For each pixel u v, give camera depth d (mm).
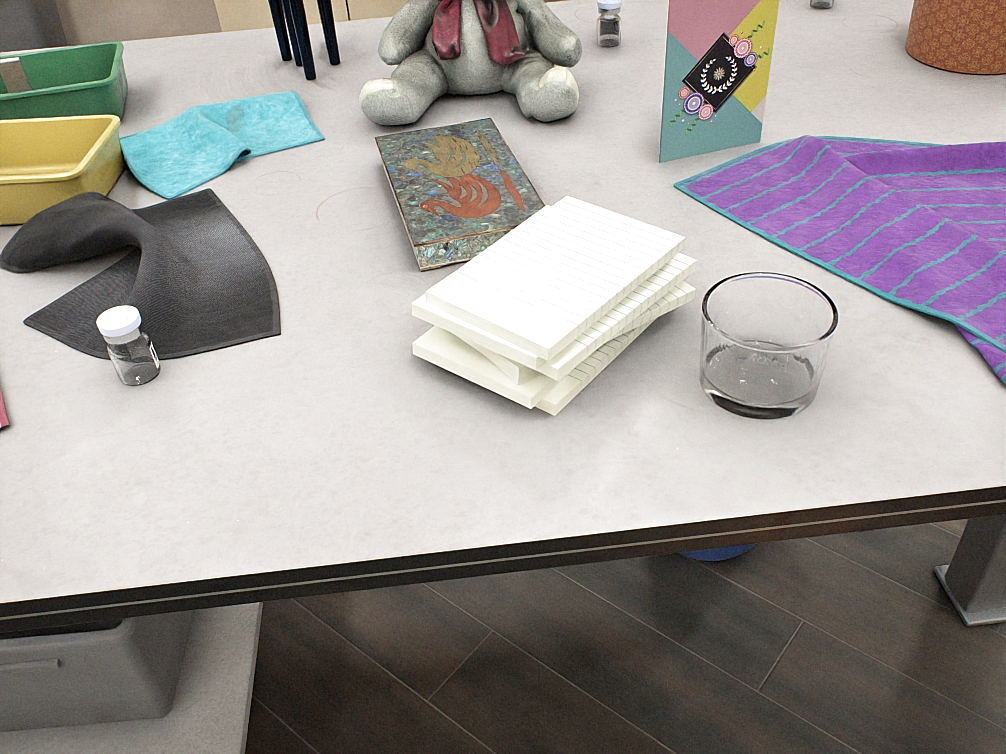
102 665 985
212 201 829
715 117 830
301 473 559
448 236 711
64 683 1002
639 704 1291
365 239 766
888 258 689
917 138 850
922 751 1217
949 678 1295
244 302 702
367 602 1451
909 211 732
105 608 509
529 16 950
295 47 1055
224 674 1104
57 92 932
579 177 829
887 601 1399
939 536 1488
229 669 1109
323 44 1127
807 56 1013
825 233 729
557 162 853
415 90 911
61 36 3084
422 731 1278
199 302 703
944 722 1246
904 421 565
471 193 761
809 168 803
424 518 526
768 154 838
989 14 908
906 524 535
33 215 806
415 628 1409
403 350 647
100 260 764
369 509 534
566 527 515
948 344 619
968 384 587
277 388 623
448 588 1463
